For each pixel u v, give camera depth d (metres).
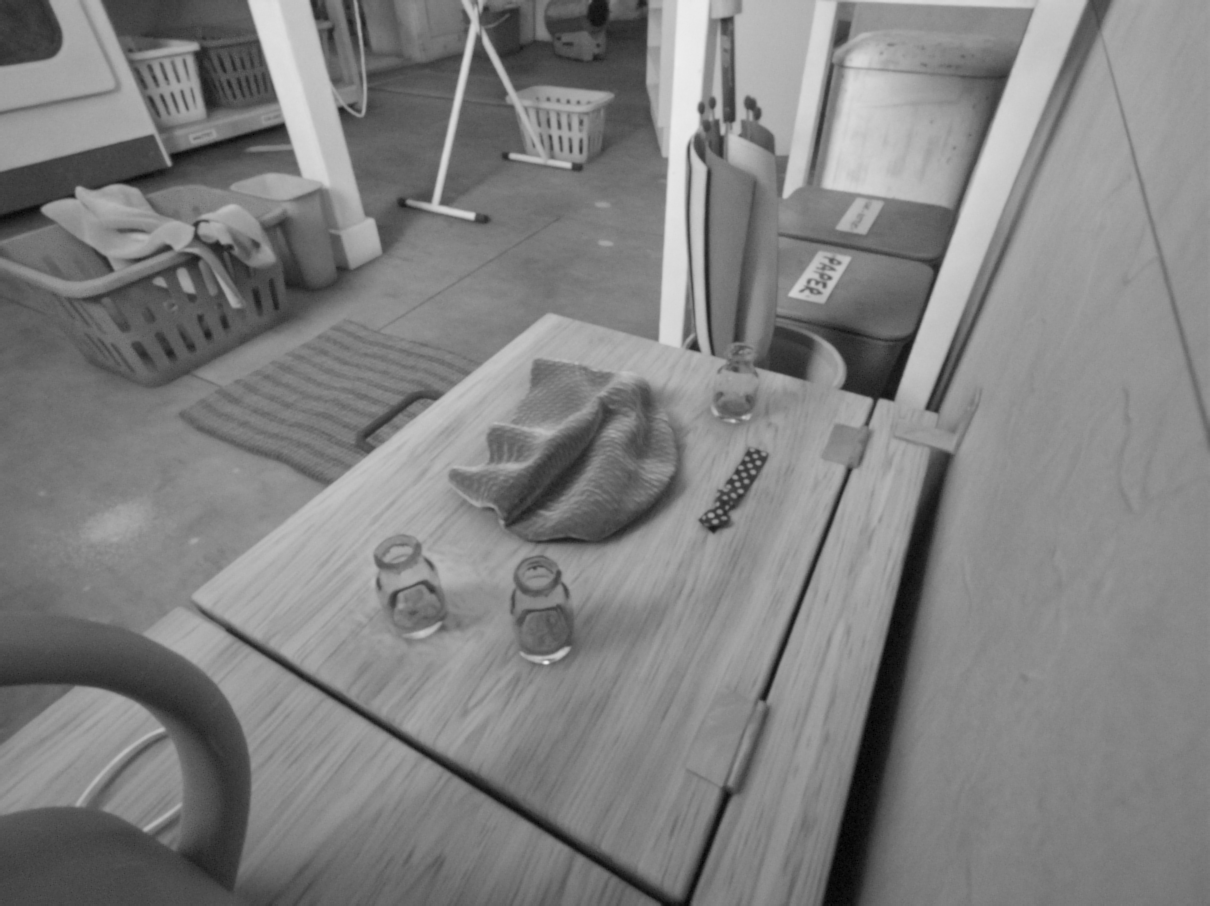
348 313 1.646
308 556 0.427
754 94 2.510
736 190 0.583
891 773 0.319
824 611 0.389
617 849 0.292
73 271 1.436
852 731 0.332
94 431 1.279
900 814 0.271
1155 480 0.144
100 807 0.308
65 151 2.220
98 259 1.472
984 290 0.756
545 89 2.700
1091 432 0.198
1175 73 0.248
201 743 0.229
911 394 0.782
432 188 2.386
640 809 0.305
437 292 1.732
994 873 0.156
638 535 0.438
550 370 0.559
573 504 0.434
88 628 0.181
